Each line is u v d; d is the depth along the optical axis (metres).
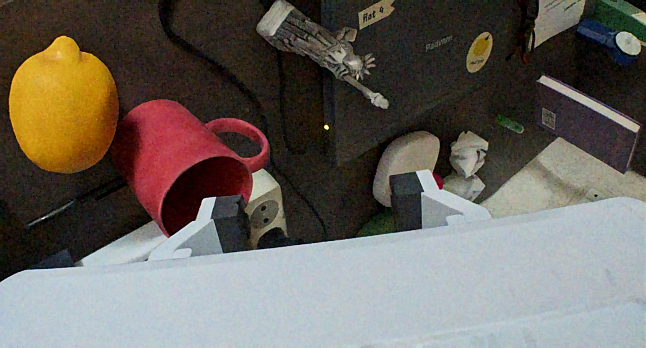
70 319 0.110
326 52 0.375
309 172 0.576
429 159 0.680
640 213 0.114
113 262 0.405
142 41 0.361
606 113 0.782
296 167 0.556
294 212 0.597
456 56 0.606
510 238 0.116
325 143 0.544
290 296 0.110
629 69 0.944
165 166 0.332
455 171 0.836
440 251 0.116
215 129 0.430
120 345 0.102
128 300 0.115
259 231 0.510
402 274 0.111
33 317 0.112
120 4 0.334
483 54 0.647
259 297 0.111
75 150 0.295
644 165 1.008
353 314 0.102
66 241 0.405
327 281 0.113
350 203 0.668
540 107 0.923
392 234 0.126
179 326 0.105
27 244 0.380
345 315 0.102
